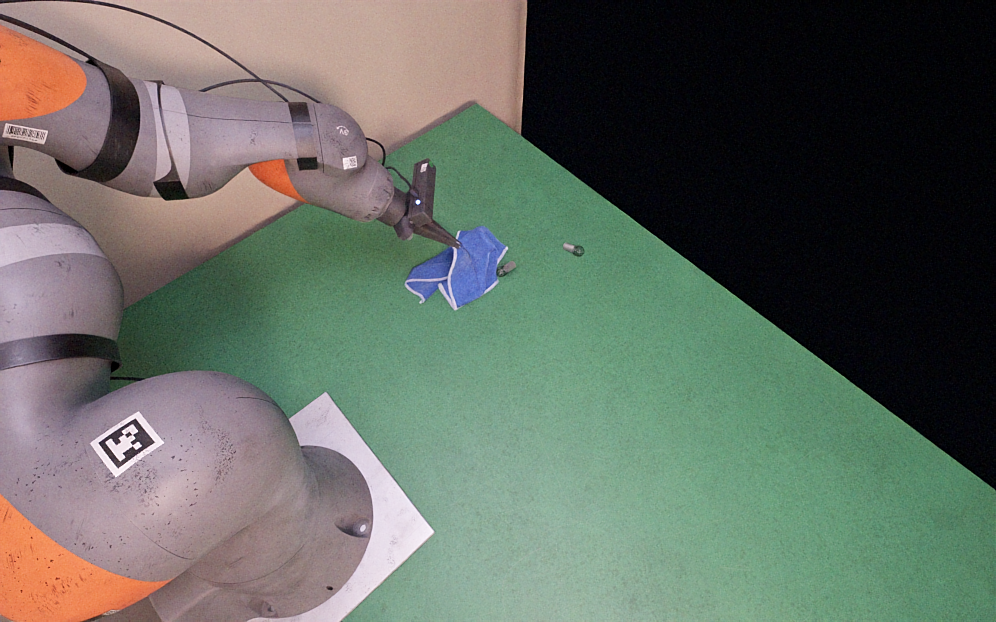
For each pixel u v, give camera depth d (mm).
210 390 444
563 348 932
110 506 374
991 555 762
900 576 747
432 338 941
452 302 976
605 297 990
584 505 793
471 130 1231
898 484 814
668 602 727
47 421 398
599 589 735
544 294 992
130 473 382
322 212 1094
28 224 430
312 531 623
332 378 898
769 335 950
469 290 974
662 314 971
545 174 1157
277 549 565
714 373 910
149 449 391
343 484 727
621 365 916
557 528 776
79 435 392
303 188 715
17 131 472
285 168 695
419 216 777
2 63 446
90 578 376
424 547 761
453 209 1102
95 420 401
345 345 932
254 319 958
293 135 644
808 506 796
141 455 387
